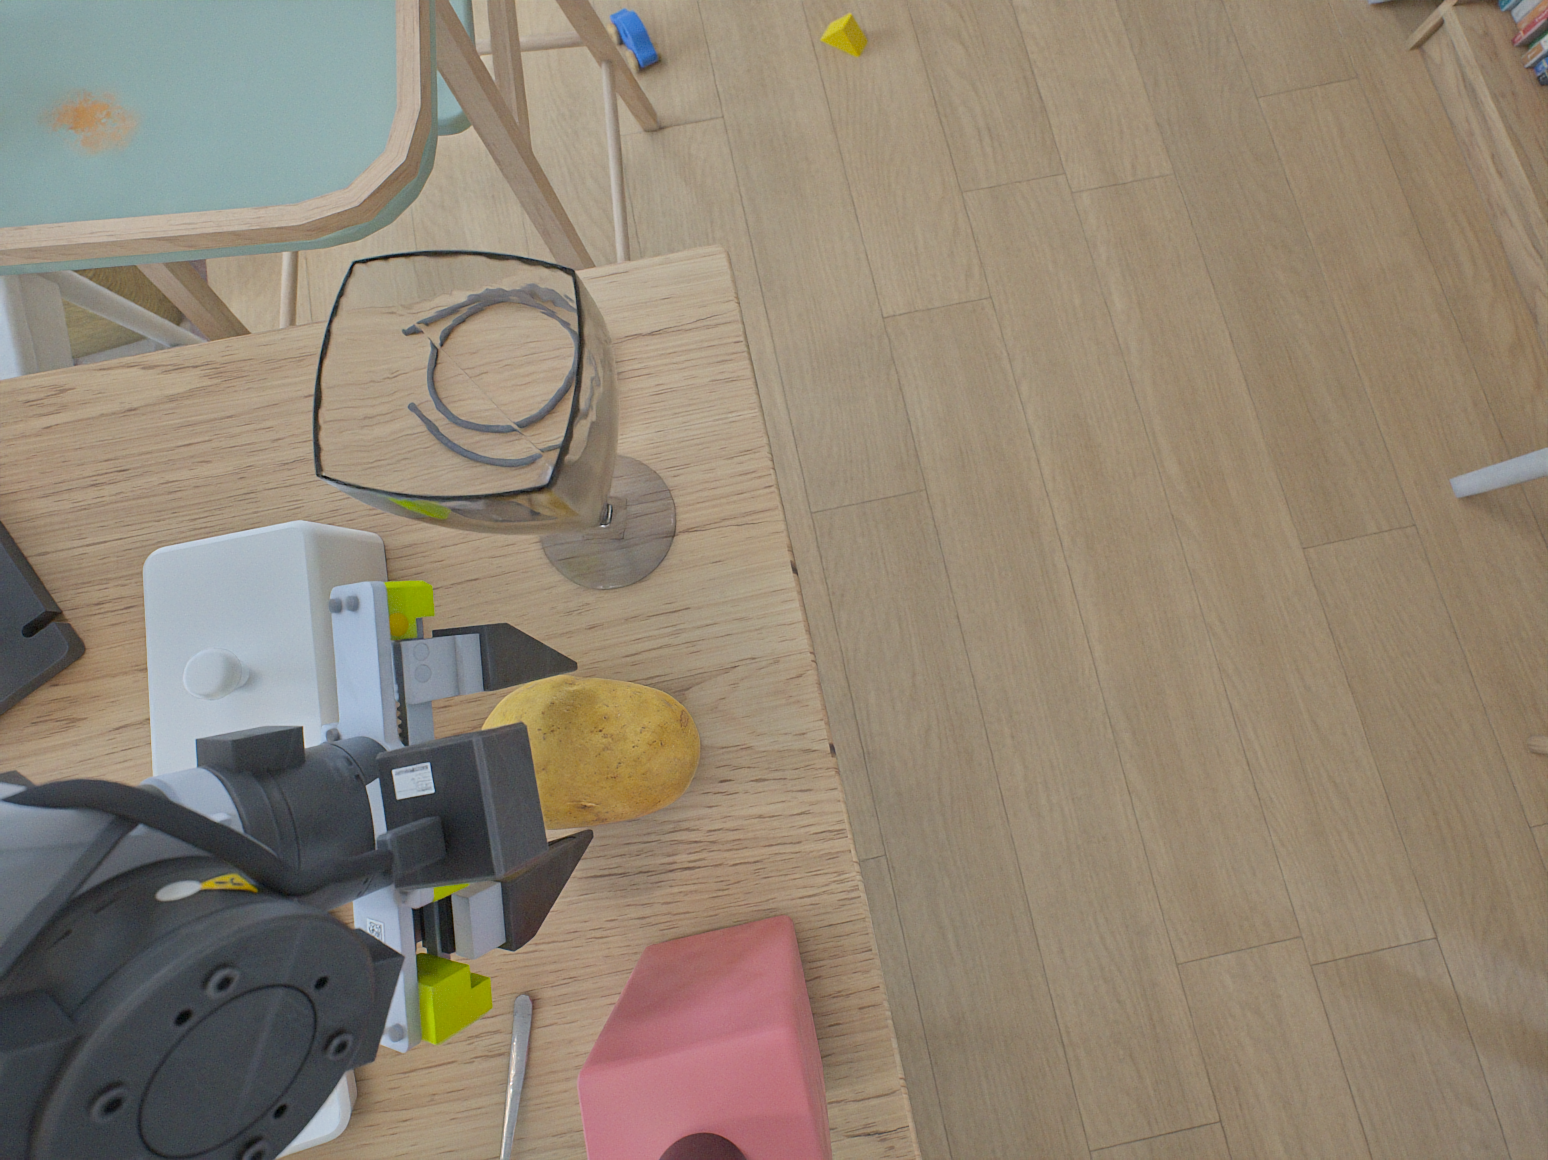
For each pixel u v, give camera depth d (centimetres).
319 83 45.0
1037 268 125.4
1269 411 120.6
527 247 126.5
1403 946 105.9
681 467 41.4
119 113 44.7
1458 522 117.1
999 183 128.3
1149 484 118.4
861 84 132.0
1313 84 131.6
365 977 16.6
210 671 31.9
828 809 38.0
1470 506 117.6
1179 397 121.1
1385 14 134.1
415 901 24.5
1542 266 120.1
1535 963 105.5
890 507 117.9
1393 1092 102.6
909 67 132.6
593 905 37.2
